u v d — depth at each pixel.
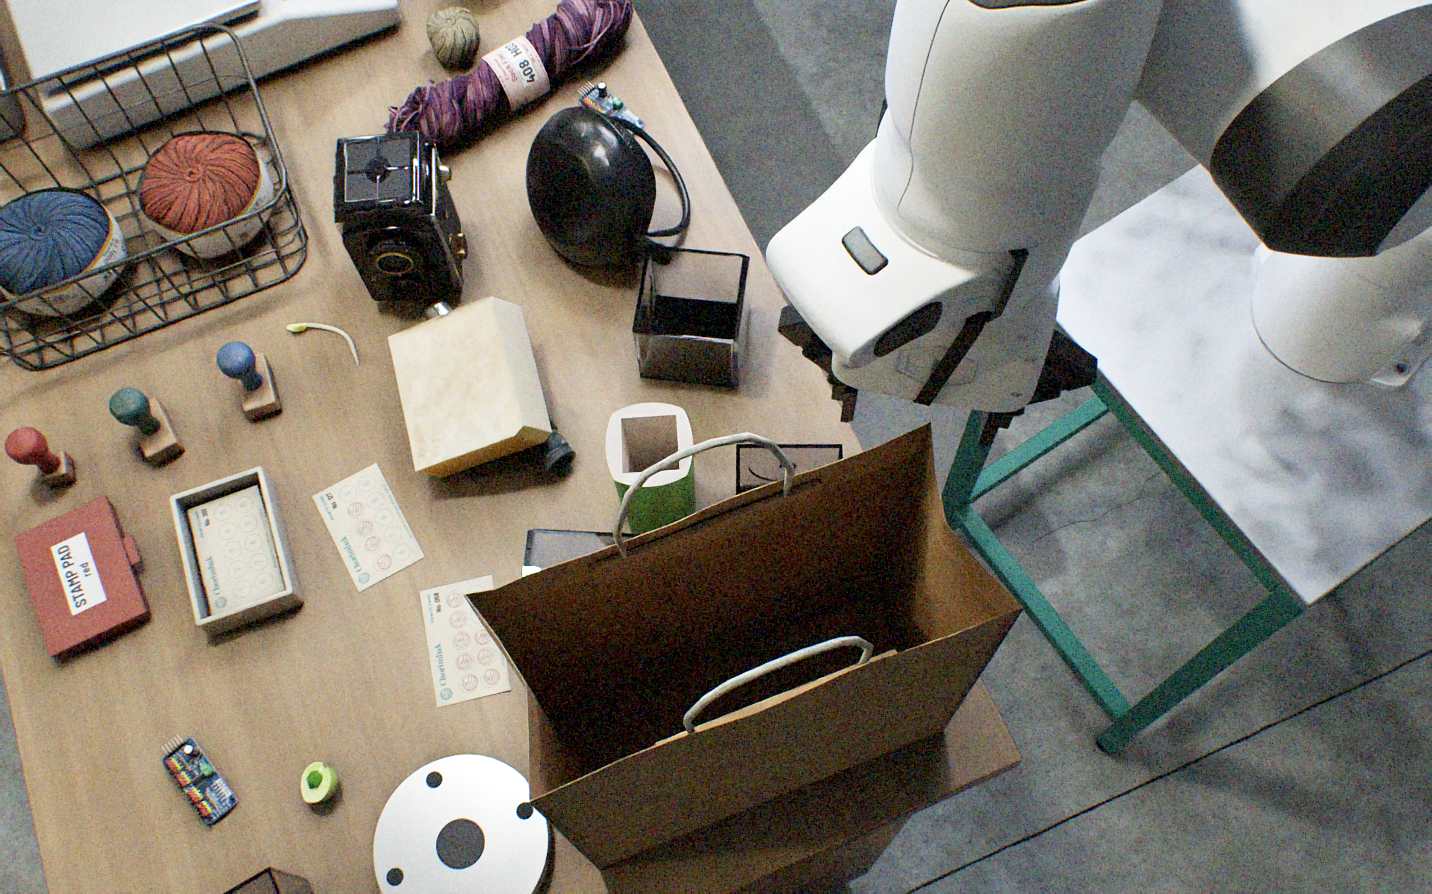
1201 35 0.439
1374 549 1.148
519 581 0.662
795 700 0.638
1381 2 0.412
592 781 0.633
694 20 2.325
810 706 0.664
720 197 1.102
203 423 1.036
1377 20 0.410
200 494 0.986
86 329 1.069
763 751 0.733
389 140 0.980
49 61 1.074
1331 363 1.195
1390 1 0.411
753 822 0.898
